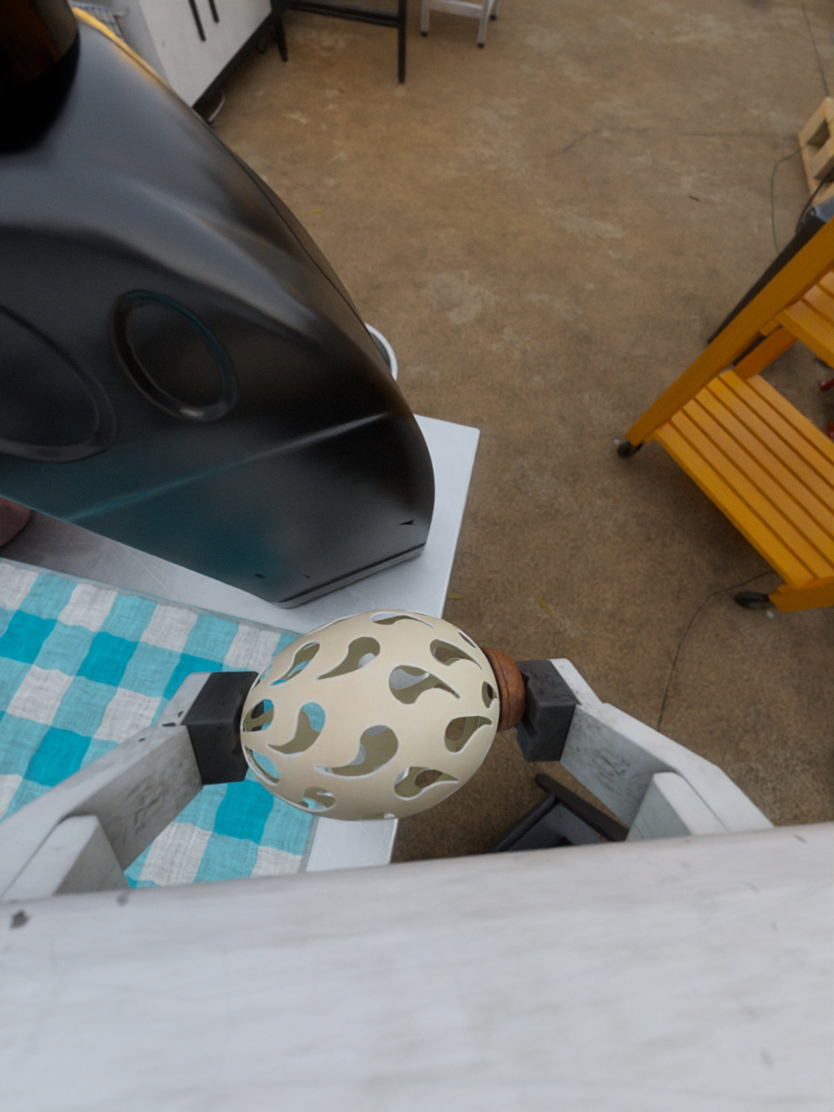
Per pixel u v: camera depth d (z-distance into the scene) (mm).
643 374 1414
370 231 1624
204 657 209
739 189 1845
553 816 791
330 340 71
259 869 178
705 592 1131
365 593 226
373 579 230
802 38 2446
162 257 51
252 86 1974
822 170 1834
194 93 1697
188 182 54
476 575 1119
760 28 2470
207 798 187
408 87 2035
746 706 1025
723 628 1096
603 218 1722
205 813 185
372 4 2352
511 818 914
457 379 1368
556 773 951
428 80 2070
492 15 2329
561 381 1385
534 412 1332
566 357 1426
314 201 1676
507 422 1313
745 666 1062
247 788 189
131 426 67
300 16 2257
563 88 2102
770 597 1021
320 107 1933
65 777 187
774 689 1044
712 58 2299
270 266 63
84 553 227
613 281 1581
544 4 2456
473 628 1066
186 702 74
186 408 70
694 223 1738
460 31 2280
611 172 1848
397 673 212
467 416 1314
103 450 69
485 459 1258
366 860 182
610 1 2514
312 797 78
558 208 1733
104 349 56
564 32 2333
